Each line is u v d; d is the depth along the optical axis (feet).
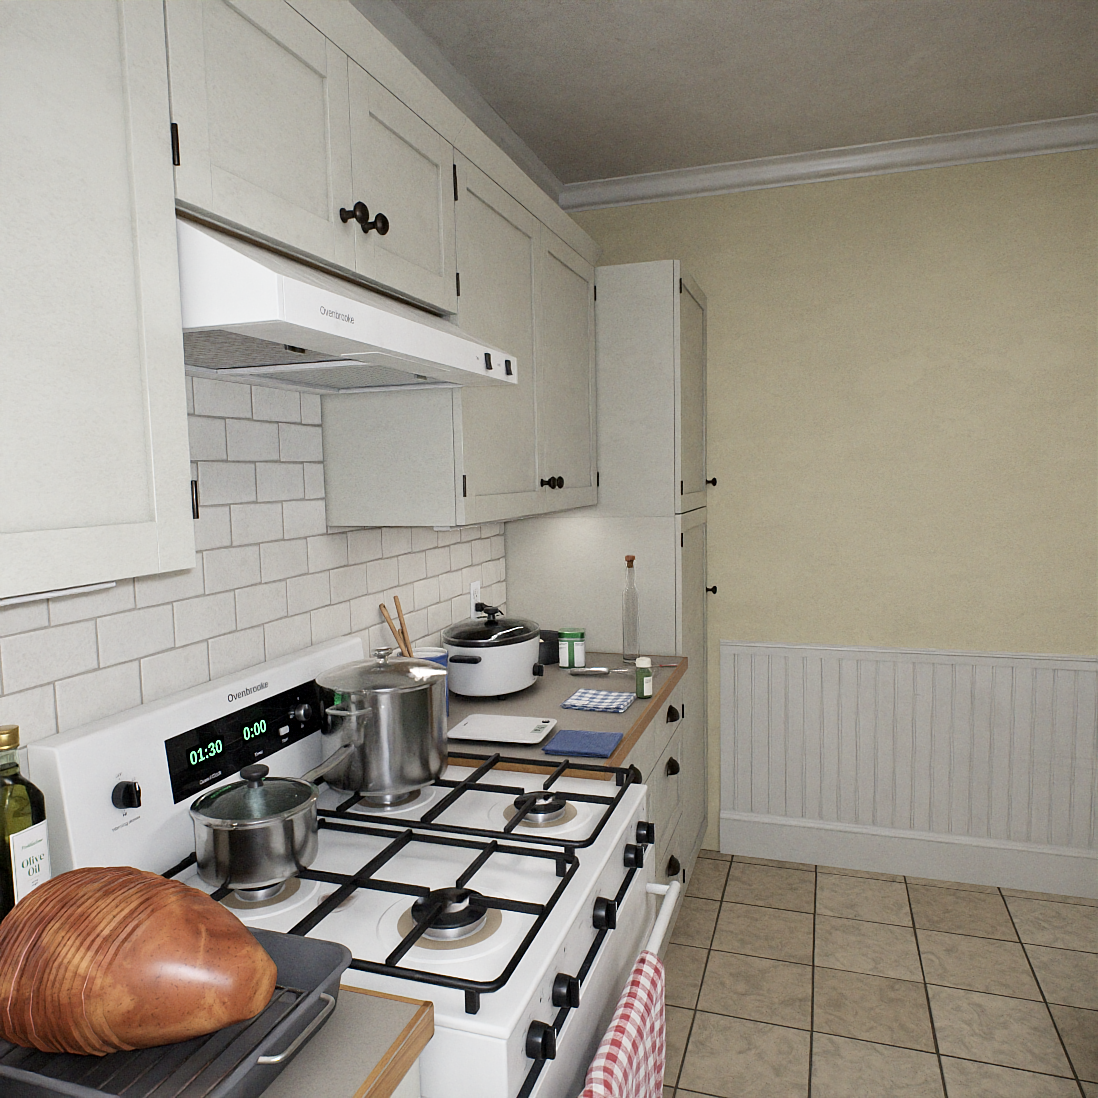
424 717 4.949
